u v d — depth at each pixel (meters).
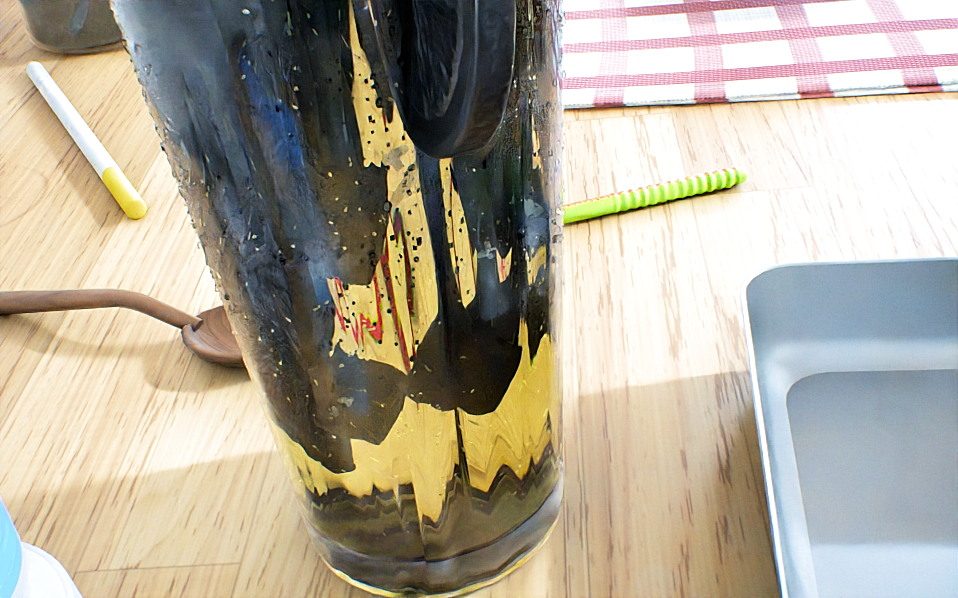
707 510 0.291
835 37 0.513
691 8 0.561
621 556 0.282
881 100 0.465
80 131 0.510
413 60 0.192
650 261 0.388
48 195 0.481
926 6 0.531
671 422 0.320
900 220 0.391
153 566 0.298
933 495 0.284
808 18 0.535
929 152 0.426
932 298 0.320
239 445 0.333
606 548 0.285
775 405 0.316
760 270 0.320
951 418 0.306
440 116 0.186
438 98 0.184
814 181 0.418
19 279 0.426
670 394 0.330
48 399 0.363
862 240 0.384
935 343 0.325
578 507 0.297
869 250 0.378
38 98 0.570
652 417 0.323
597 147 0.459
